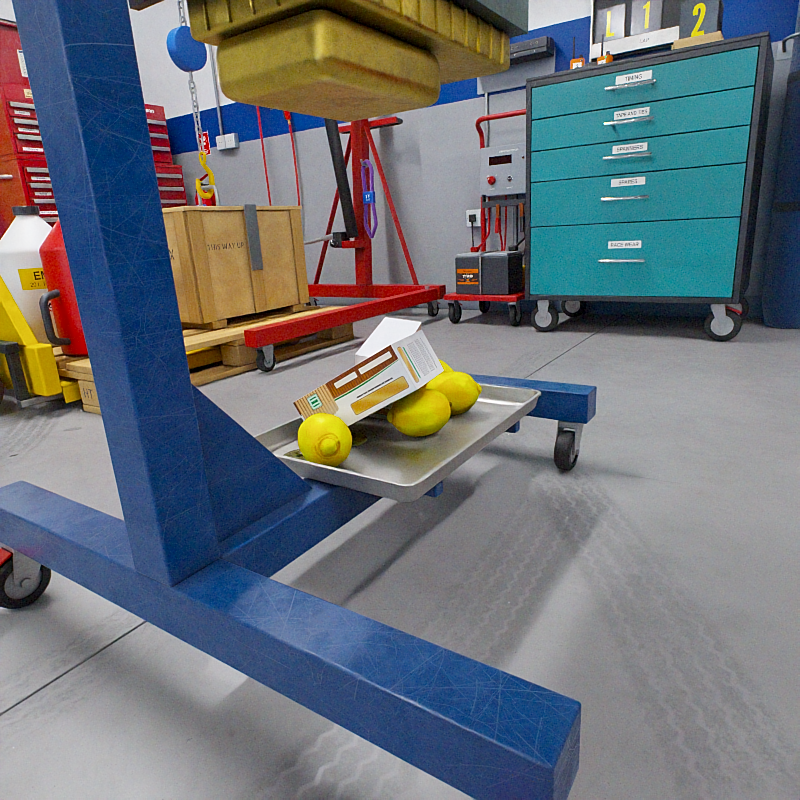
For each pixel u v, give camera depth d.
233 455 0.621
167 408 0.517
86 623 0.756
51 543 0.672
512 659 0.651
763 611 0.704
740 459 1.132
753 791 0.488
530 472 1.129
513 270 2.661
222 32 0.622
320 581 0.817
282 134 3.681
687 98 1.954
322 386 0.848
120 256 0.465
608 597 0.747
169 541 0.535
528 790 0.358
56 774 0.542
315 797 0.505
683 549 0.843
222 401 1.741
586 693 0.599
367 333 2.729
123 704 0.620
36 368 1.645
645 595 0.746
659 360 1.920
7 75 3.598
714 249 2.030
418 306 3.461
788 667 0.617
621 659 0.642
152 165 0.479
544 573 0.805
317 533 0.715
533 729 0.370
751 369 1.751
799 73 2.054
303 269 2.534
